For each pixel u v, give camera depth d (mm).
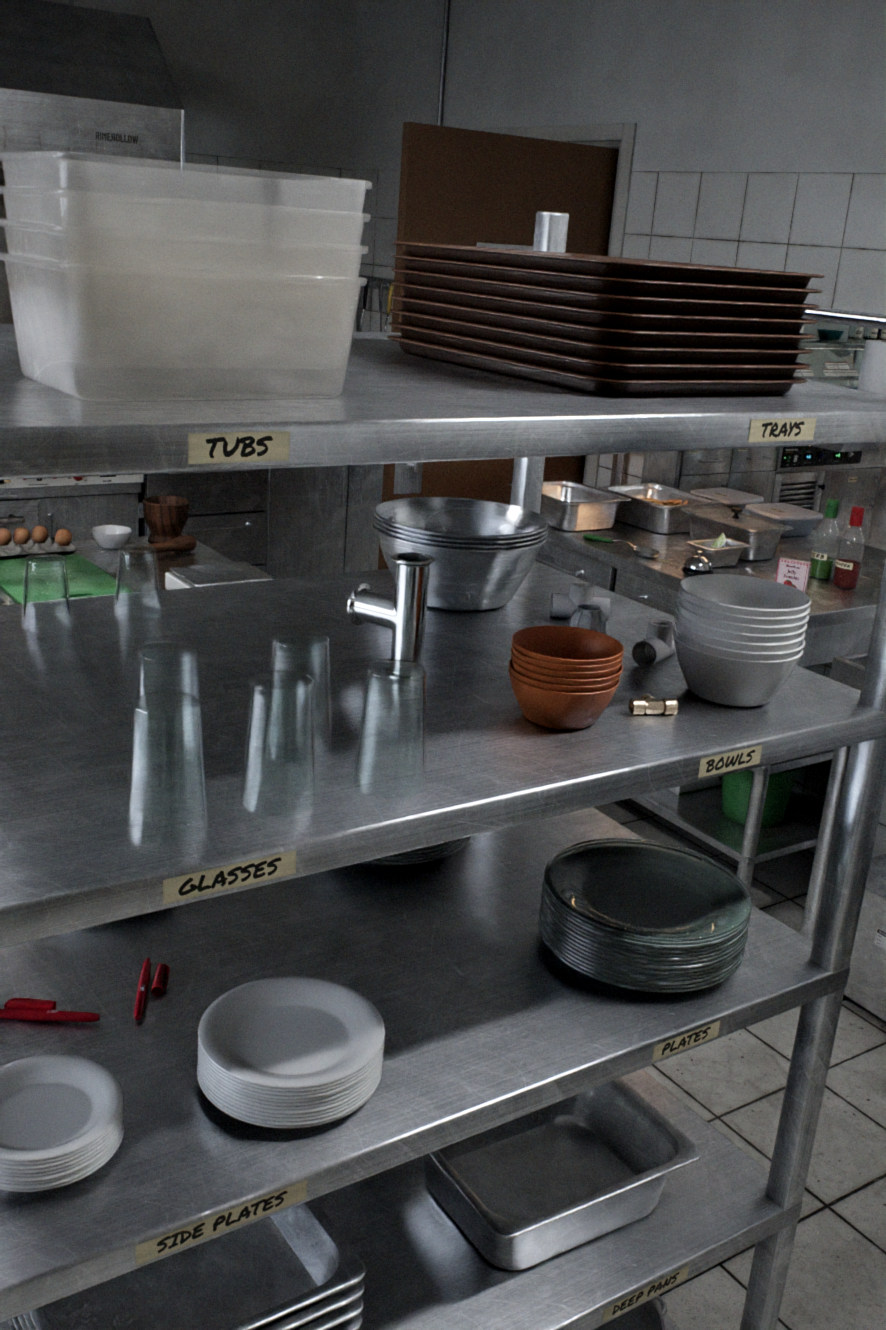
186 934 1564
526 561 1726
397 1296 1522
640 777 1274
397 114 5394
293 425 939
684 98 4042
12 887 957
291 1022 1323
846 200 3586
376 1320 1487
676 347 1254
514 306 1326
